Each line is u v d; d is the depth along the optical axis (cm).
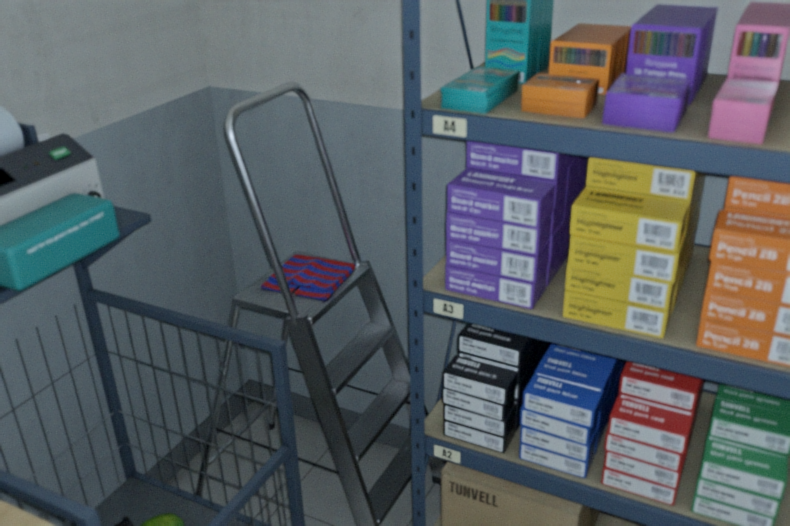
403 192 221.5
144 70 212.4
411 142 154.6
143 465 243.8
